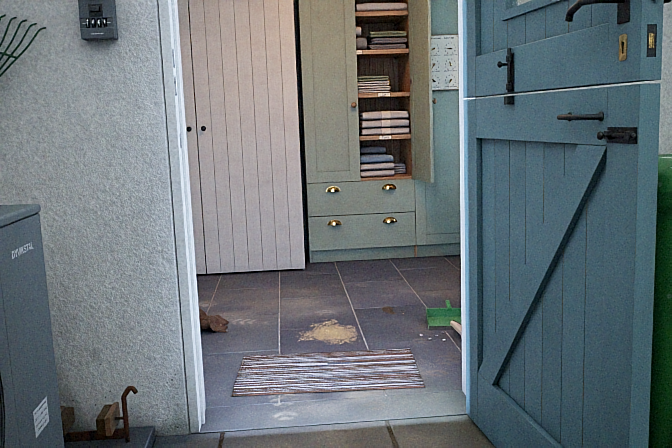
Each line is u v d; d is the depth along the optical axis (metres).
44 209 2.173
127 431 2.152
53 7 2.085
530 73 1.727
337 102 4.822
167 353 2.274
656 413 1.892
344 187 4.908
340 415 2.413
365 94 4.857
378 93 4.862
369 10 4.820
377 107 5.376
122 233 2.204
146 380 2.283
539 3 1.676
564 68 1.557
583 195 1.513
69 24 2.096
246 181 4.638
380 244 4.991
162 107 2.156
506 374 2.046
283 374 2.808
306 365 2.901
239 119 4.573
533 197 1.794
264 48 4.518
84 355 2.253
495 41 1.972
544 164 1.721
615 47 1.352
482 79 2.041
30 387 1.709
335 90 4.809
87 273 2.214
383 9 4.825
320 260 5.000
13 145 2.136
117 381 2.275
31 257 1.761
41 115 2.130
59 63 2.111
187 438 2.283
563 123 1.577
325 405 2.503
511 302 1.935
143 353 2.268
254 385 2.703
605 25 1.382
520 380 1.948
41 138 2.140
